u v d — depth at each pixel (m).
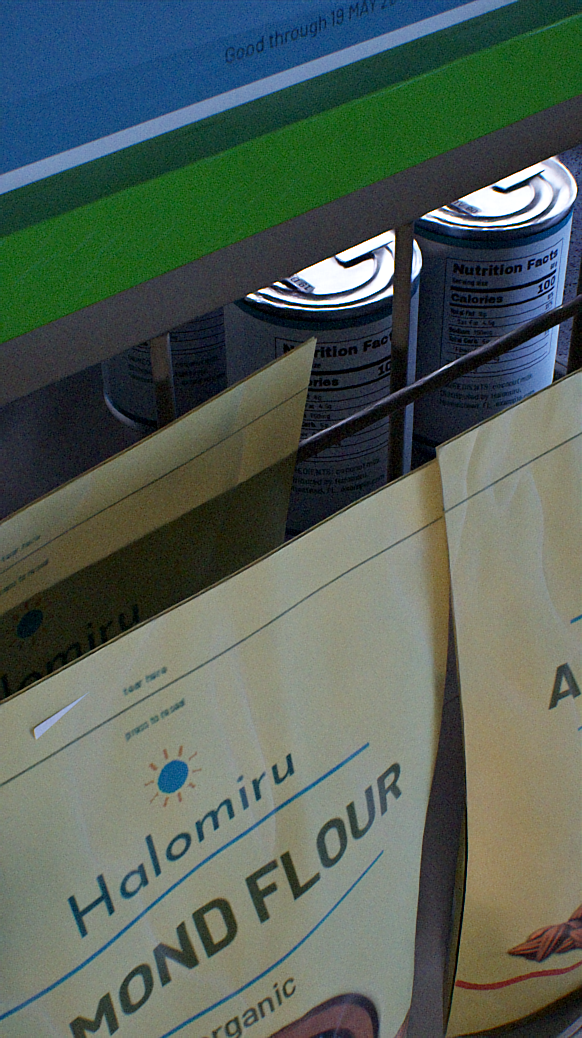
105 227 0.311
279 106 0.338
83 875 0.260
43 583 0.293
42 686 0.242
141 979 0.279
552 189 0.583
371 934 0.330
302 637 0.281
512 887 0.371
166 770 0.267
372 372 0.536
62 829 0.254
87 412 0.657
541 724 0.339
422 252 0.570
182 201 0.321
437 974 0.433
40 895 0.255
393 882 0.332
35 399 0.665
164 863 0.274
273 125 0.331
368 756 0.306
